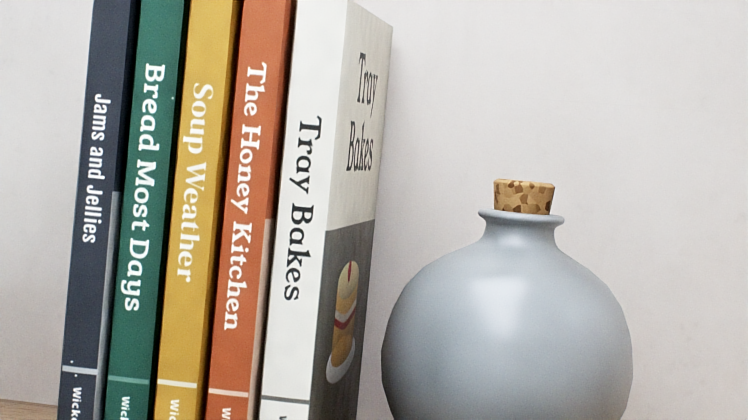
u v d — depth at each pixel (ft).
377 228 3.398
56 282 3.478
